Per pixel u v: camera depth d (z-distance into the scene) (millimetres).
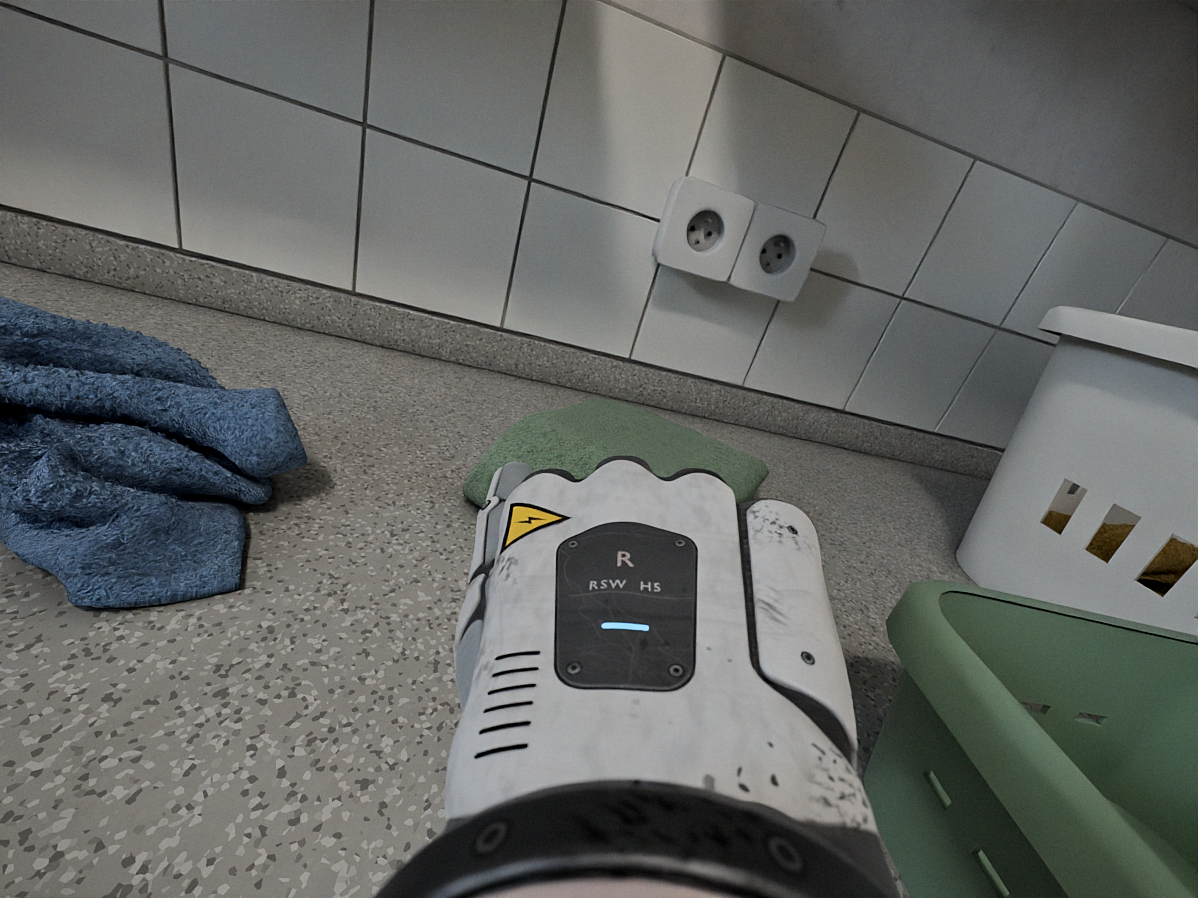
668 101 474
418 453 361
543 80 453
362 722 184
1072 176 569
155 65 413
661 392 601
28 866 131
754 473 383
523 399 511
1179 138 567
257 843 146
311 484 296
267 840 147
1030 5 488
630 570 98
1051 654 222
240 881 138
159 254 466
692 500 119
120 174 441
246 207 465
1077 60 516
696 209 483
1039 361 666
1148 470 325
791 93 485
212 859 141
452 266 512
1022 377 674
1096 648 223
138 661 182
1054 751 139
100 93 416
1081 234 594
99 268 465
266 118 438
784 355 609
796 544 108
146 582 201
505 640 88
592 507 119
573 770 66
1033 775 136
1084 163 564
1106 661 226
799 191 526
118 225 458
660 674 78
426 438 384
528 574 101
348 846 151
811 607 94
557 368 569
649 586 95
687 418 606
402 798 166
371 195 474
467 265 513
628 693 76
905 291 597
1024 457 399
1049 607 217
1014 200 564
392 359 509
